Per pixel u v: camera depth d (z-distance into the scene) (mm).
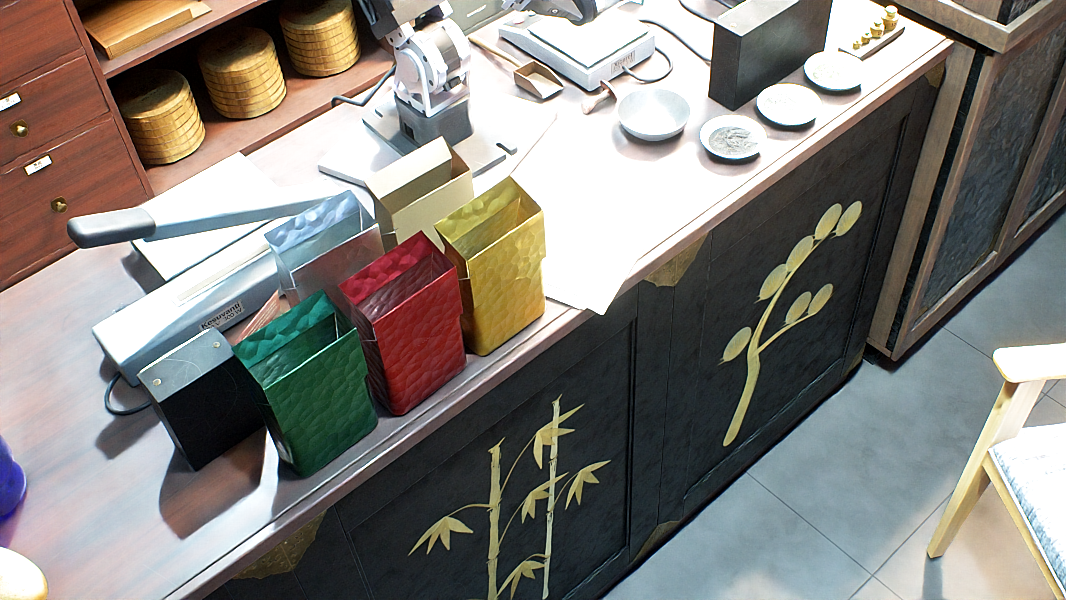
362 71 2916
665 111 1512
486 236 1187
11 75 2190
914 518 2015
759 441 2024
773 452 2132
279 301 1313
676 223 1367
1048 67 1850
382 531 1262
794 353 1904
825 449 2130
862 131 1552
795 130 1478
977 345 2284
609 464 1611
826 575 1948
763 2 1465
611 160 1455
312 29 2785
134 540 1097
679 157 1452
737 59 1444
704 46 1620
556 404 1383
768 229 1533
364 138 1492
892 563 1956
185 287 1267
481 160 1432
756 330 1715
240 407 1142
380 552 1286
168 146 2655
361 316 1069
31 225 2420
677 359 1550
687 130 1490
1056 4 1614
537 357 1269
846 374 2228
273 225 1331
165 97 2612
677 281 1405
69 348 1279
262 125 2782
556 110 1513
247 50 2729
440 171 1233
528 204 1173
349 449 1161
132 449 1175
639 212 1384
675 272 1388
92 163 2442
